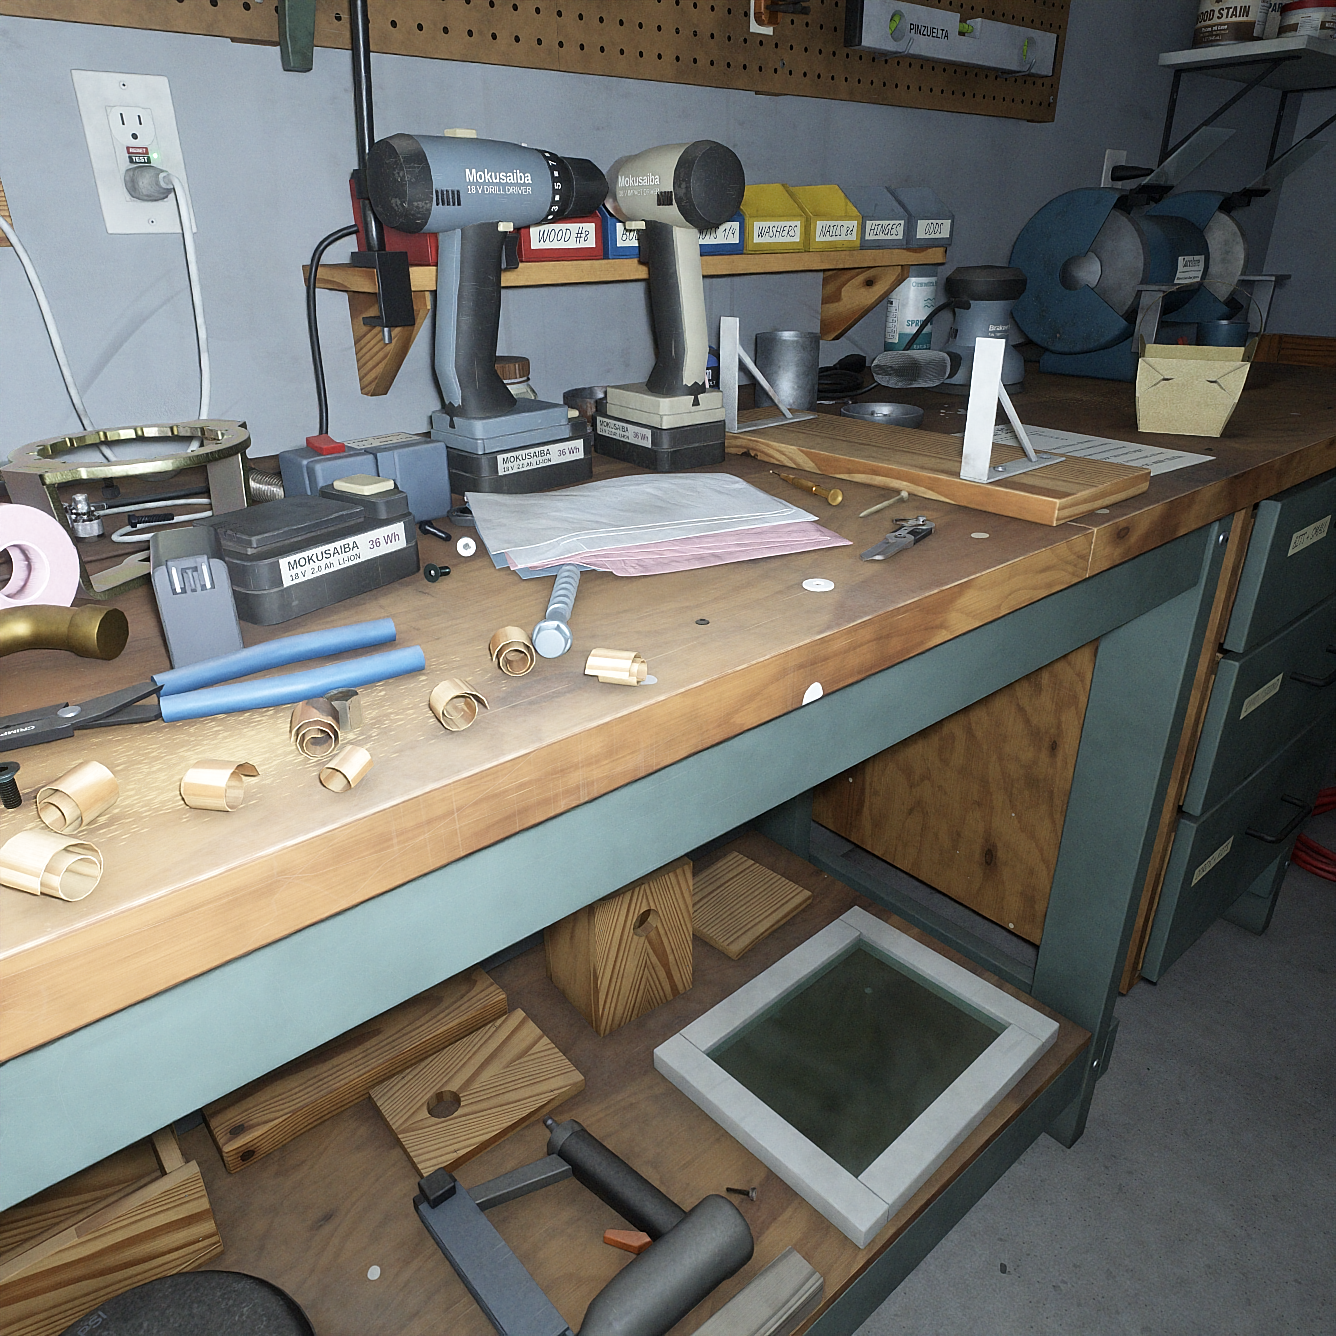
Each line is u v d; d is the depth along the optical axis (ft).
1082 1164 3.989
